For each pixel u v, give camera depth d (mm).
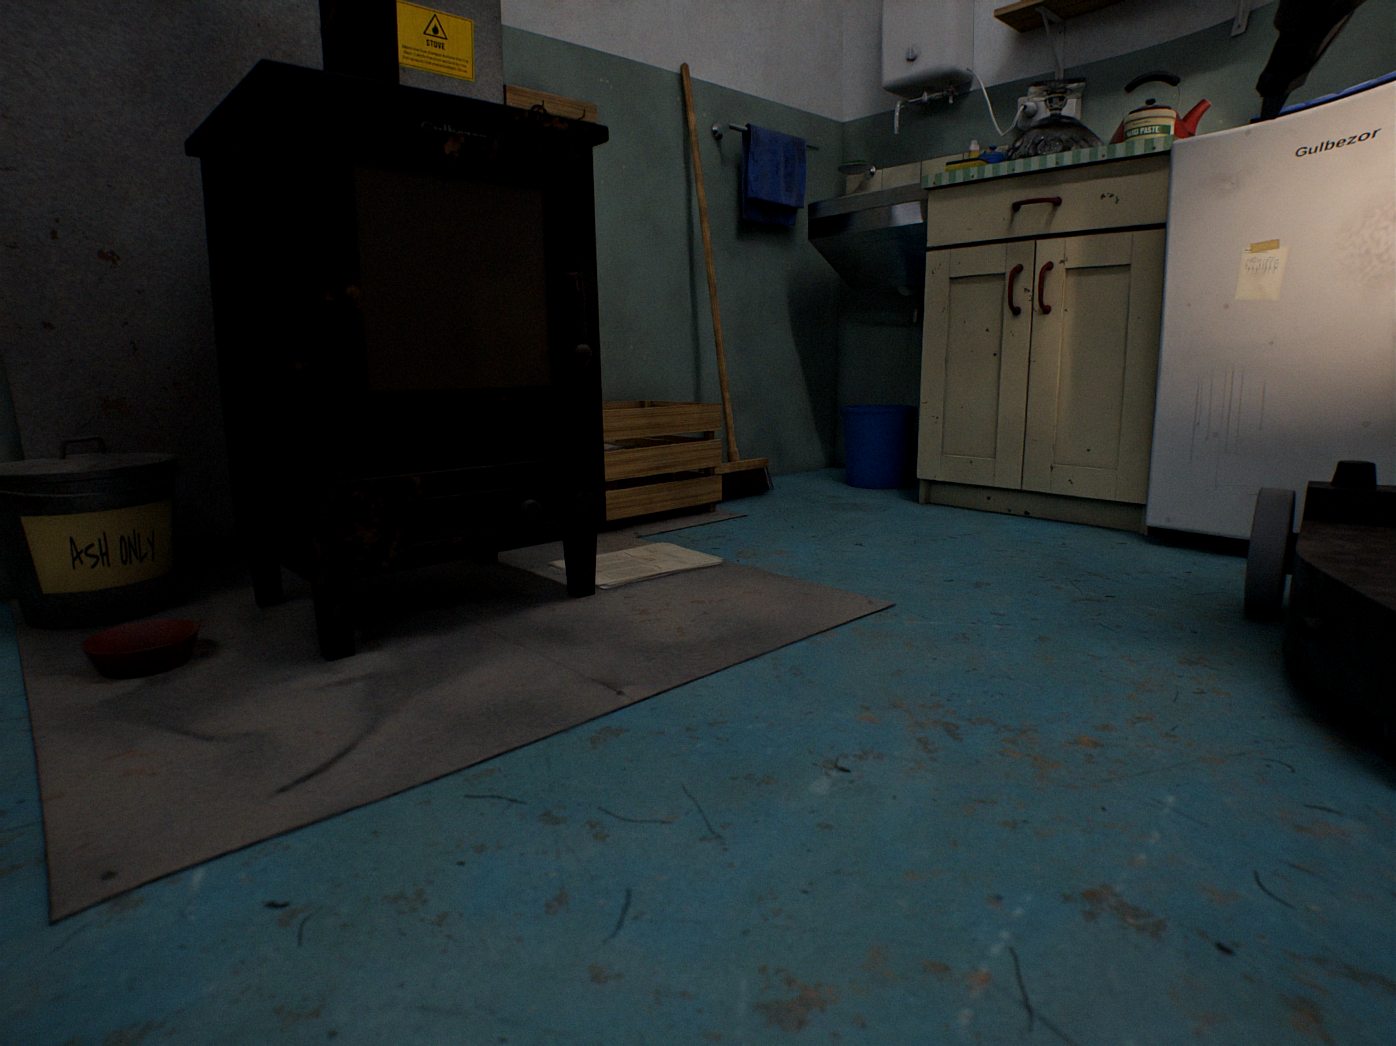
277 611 1316
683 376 2419
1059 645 1126
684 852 667
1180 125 1838
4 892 633
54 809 727
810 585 1420
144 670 1030
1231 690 956
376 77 1252
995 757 816
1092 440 1842
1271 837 663
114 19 1388
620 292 2222
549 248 1188
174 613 1305
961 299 2034
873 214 2295
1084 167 1759
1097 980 513
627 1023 490
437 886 625
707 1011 499
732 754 829
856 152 2743
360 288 1014
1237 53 1910
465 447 1160
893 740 855
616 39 2108
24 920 600
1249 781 749
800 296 2732
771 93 2517
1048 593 1371
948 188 2010
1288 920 571
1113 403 1796
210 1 1466
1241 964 529
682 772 795
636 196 2218
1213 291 1537
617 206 2180
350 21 1222
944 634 1177
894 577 1481
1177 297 1588
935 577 1478
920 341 2660
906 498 2299
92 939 571
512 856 664
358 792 757
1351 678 791
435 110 1057
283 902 602
